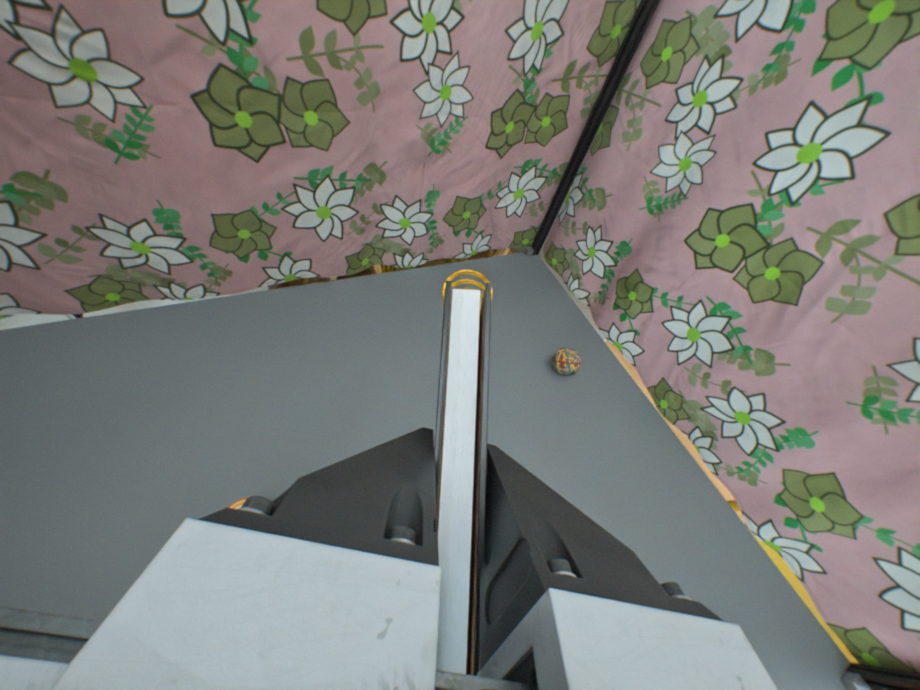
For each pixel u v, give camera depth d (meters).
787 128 0.424
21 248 0.456
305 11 0.384
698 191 0.535
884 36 0.346
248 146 0.471
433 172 0.617
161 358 0.539
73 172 0.416
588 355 0.729
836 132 0.392
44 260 0.478
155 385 0.514
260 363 0.568
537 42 0.516
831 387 0.451
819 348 0.447
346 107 0.478
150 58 0.368
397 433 0.546
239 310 0.618
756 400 0.533
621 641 0.058
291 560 0.052
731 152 0.485
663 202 0.597
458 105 0.543
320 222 0.598
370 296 0.700
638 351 0.713
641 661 0.056
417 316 0.695
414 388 0.599
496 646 0.074
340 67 0.439
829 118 0.394
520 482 0.103
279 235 0.595
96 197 0.443
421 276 0.765
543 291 0.820
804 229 0.438
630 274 0.679
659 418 0.670
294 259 0.649
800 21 0.401
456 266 0.808
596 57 0.572
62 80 0.352
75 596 0.370
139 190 0.452
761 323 0.496
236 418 0.510
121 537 0.406
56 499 0.414
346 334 0.635
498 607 0.080
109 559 0.393
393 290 0.723
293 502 0.065
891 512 0.417
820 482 0.484
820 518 0.482
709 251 0.542
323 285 0.692
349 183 0.566
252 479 0.468
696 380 0.598
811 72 0.396
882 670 0.453
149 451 0.463
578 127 0.668
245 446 0.490
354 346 0.624
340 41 0.419
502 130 0.604
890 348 0.396
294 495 0.067
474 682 0.059
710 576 0.517
